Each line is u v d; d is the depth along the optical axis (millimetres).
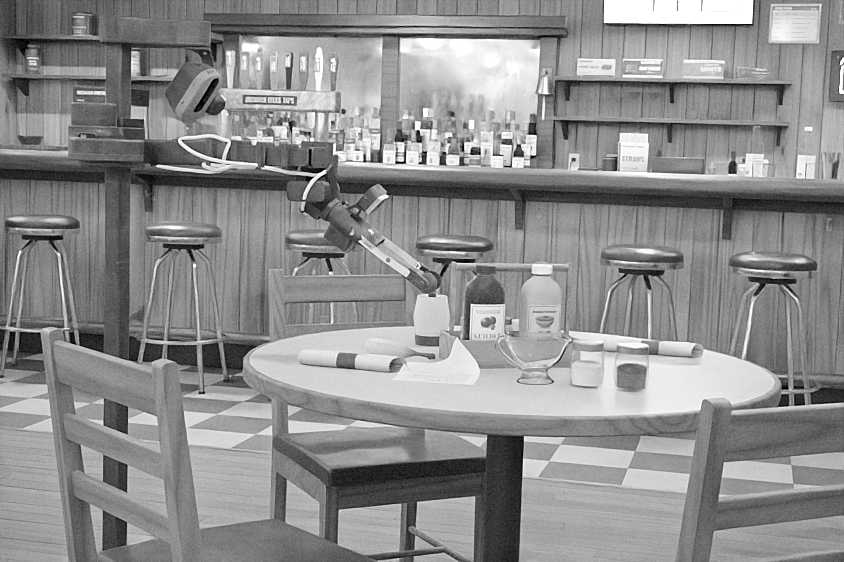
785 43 8313
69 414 2131
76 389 6062
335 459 2953
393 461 2962
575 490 4539
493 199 6323
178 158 2402
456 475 3036
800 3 8268
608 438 5390
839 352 6002
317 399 2179
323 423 5495
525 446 5192
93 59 9523
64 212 6923
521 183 5925
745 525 1761
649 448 5230
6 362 6721
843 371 6005
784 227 6011
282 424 3236
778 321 6057
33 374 6406
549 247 6292
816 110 8304
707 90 8459
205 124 9353
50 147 9205
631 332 6234
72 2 9522
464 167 6025
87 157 2323
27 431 5169
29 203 6970
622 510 4305
